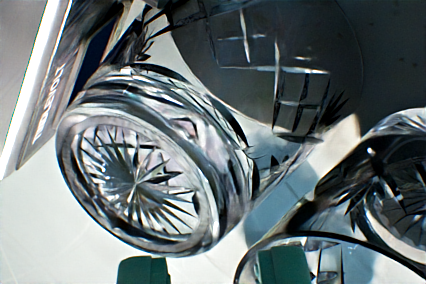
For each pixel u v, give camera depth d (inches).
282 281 9.20
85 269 20.34
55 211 19.68
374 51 13.94
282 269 9.36
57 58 13.12
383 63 13.98
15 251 21.19
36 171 19.23
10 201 20.22
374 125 14.69
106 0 13.44
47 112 14.26
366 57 14.06
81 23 13.10
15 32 11.34
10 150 14.21
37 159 19.00
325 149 15.41
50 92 13.79
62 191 19.20
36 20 11.70
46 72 13.20
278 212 16.70
